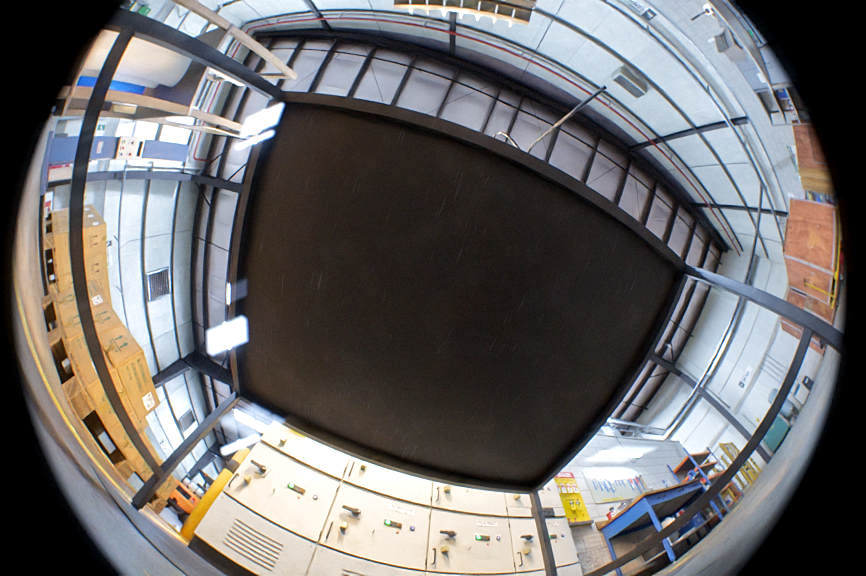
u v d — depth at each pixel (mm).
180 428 7914
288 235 687
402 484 1307
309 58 5781
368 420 864
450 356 757
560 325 705
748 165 1958
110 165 2296
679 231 6654
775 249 2489
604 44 2691
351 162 617
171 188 5442
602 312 683
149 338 5951
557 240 637
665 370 8196
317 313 751
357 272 704
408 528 1011
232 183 6976
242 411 10802
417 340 750
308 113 577
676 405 6860
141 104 252
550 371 752
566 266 654
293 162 622
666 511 1231
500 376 767
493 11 610
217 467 11772
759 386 2712
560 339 718
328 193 645
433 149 596
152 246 5396
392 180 626
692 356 6968
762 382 2615
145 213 4522
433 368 774
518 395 785
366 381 809
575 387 766
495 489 912
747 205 2953
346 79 6270
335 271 708
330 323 757
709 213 5307
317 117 580
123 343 523
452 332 734
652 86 2837
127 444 398
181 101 456
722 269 6098
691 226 6488
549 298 684
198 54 194
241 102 6031
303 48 5597
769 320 2934
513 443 857
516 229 639
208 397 10498
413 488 1302
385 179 626
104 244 910
